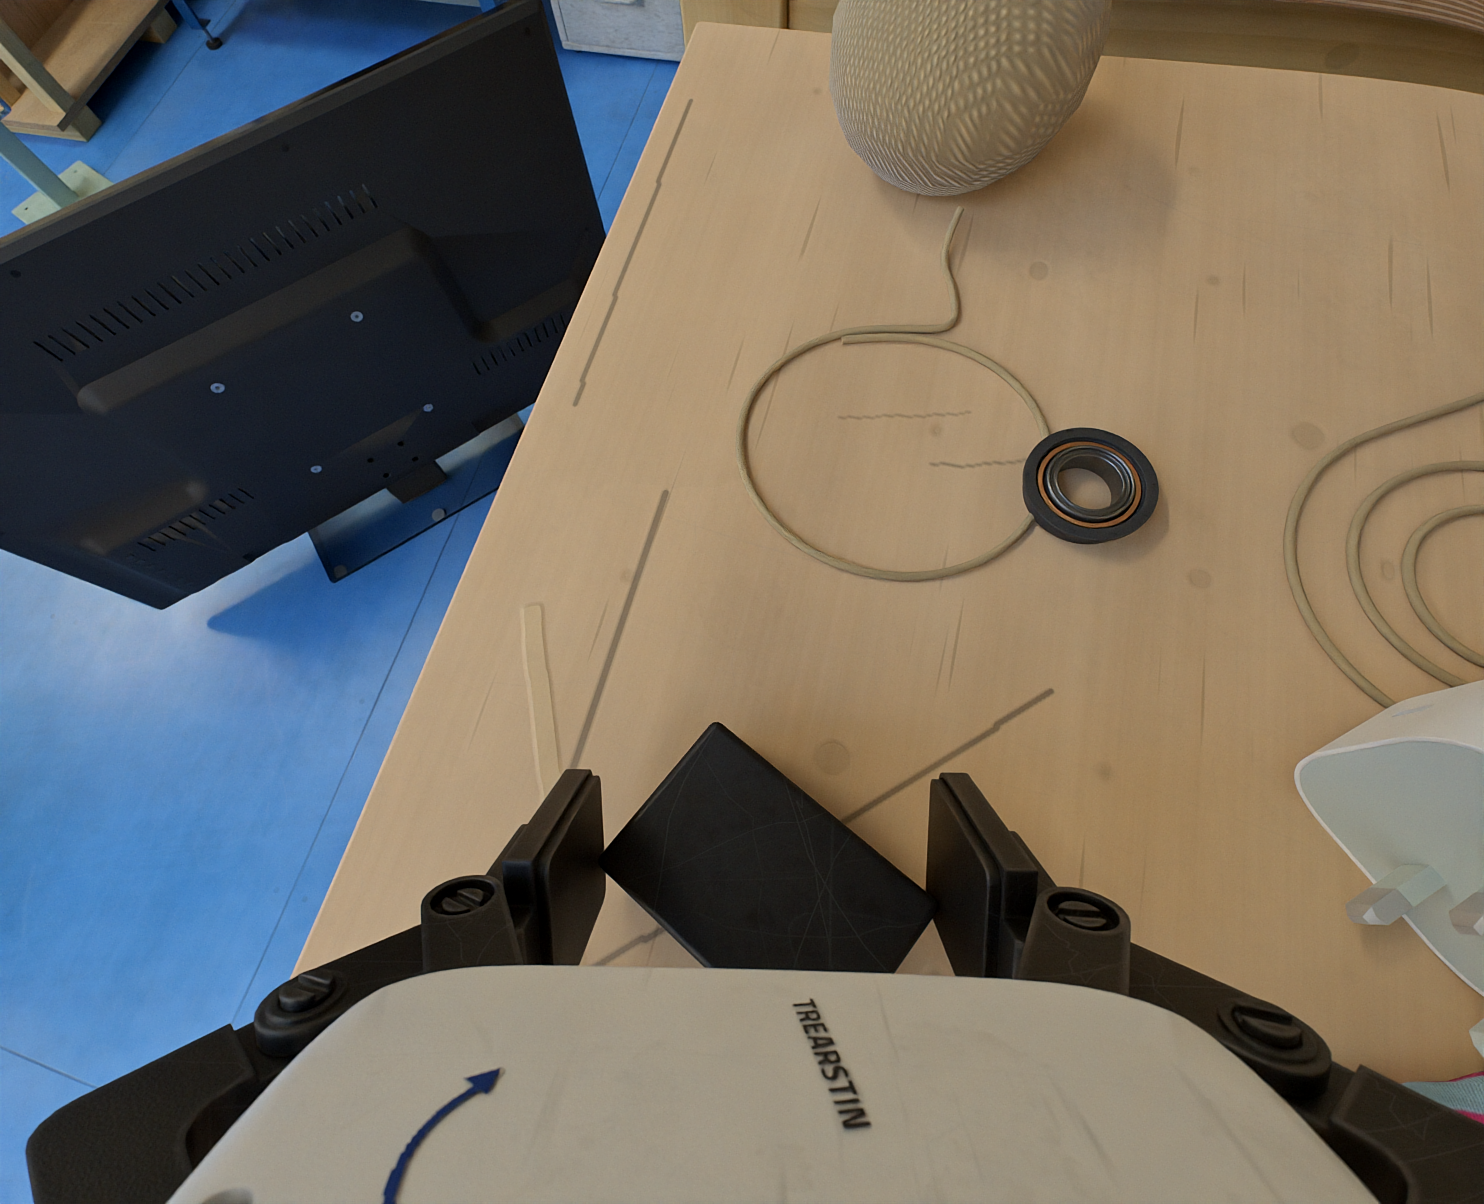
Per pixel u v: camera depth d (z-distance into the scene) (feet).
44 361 2.553
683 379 0.698
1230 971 0.486
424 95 2.532
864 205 0.761
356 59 5.642
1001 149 0.643
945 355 0.684
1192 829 0.519
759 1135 0.178
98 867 3.522
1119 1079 0.201
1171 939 0.495
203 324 2.743
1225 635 0.568
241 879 3.446
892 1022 0.223
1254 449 0.623
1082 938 0.302
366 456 3.633
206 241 2.525
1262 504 0.605
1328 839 0.510
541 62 2.658
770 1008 0.230
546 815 0.408
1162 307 0.684
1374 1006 0.473
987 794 0.539
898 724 0.563
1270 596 0.576
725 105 0.833
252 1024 0.299
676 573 0.624
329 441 3.427
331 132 2.467
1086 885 0.511
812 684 0.579
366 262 2.860
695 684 0.587
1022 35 0.574
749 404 0.673
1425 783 0.424
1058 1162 0.173
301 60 5.687
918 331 0.691
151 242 2.439
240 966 3.306
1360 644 0.557
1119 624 0.577
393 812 0.568
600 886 0.480
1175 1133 0.184
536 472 0.672
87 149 5.493
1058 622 0.582
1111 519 0.600
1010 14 0.567
